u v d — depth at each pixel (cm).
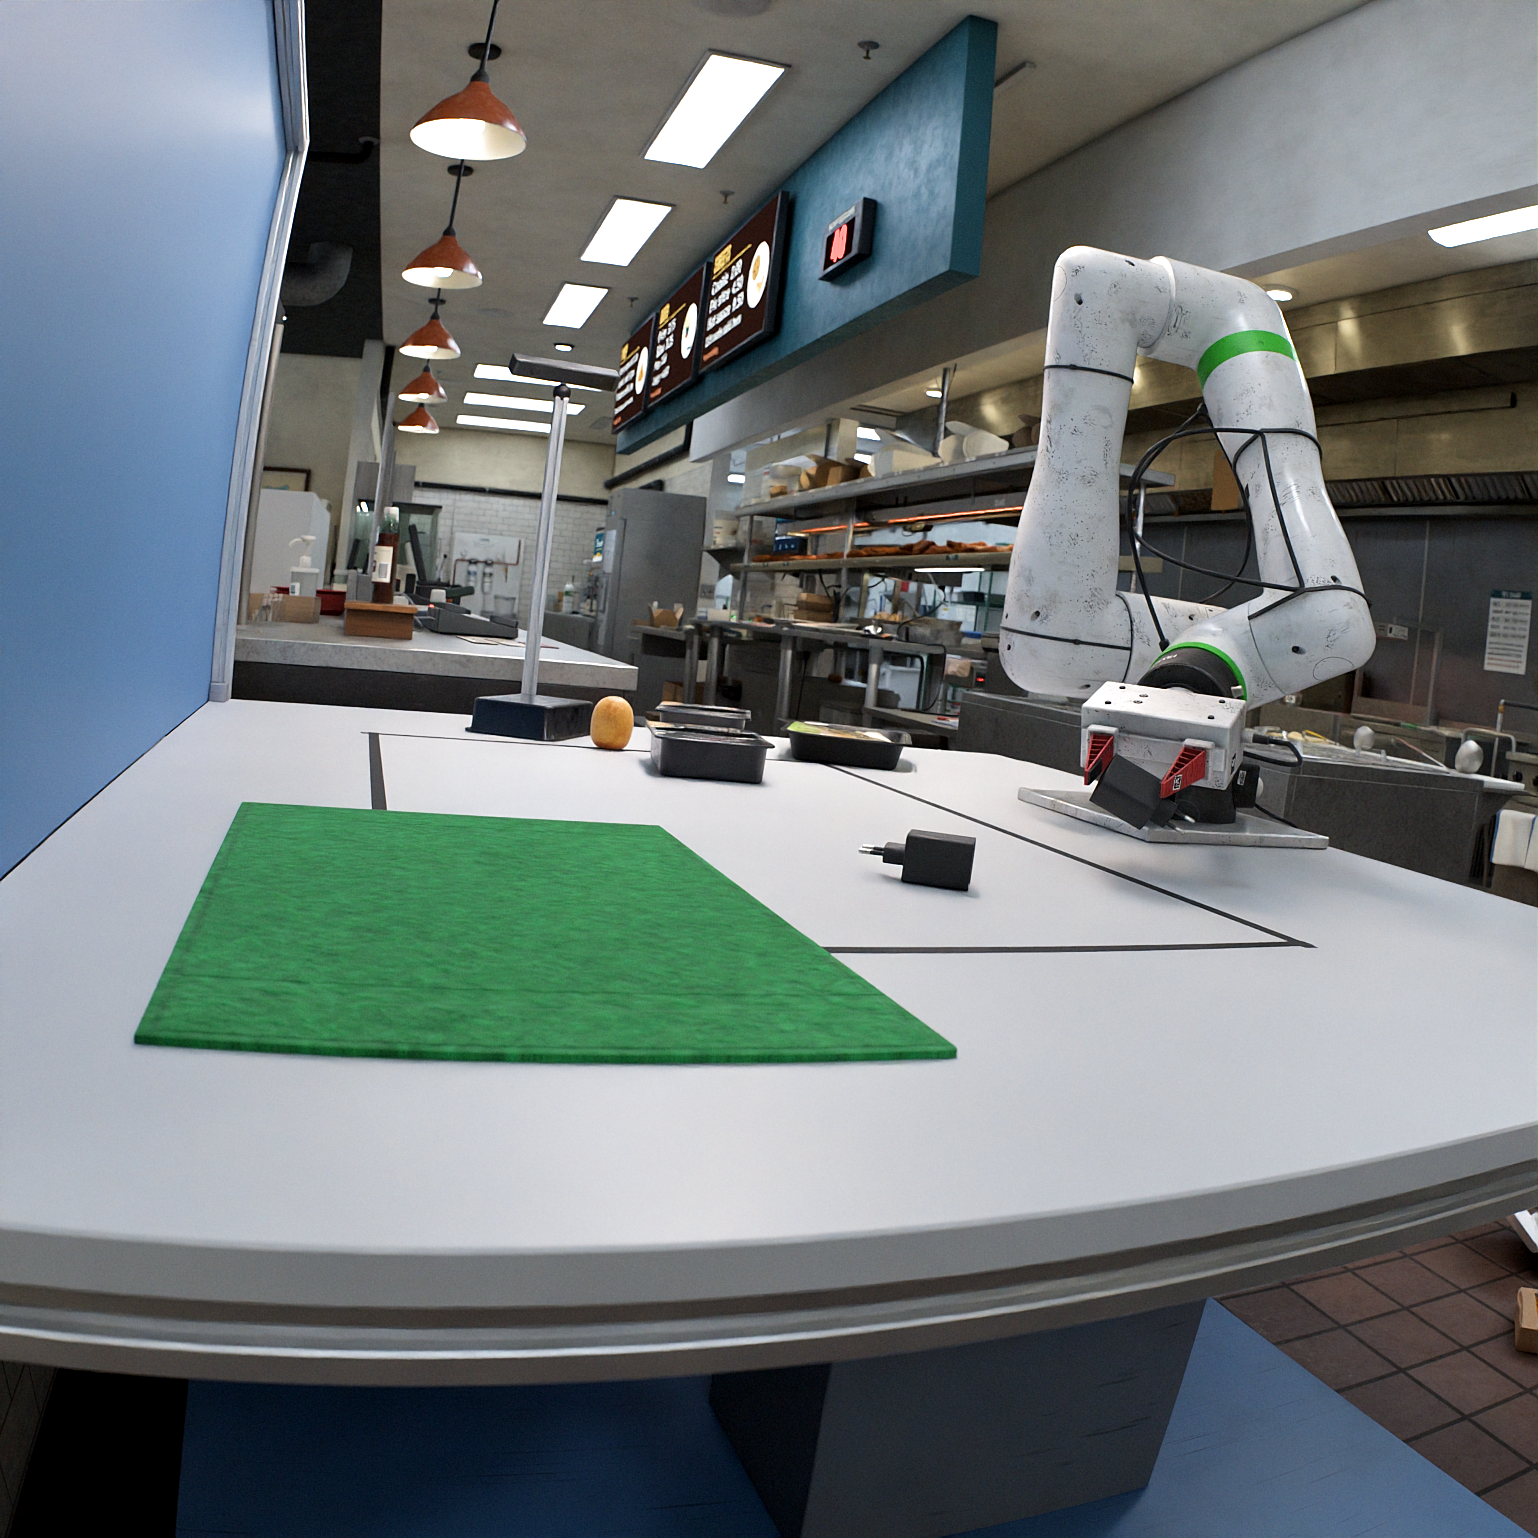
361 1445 98.4
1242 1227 42.4
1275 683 116.7
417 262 377.8
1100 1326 96.3
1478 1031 63.7
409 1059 46.6
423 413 779.9
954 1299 40.7
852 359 648.9
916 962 70.6
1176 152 360.8
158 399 98.8
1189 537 791.9
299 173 161.4
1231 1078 54.0
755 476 877.7
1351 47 273.9
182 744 122.7
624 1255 34.3
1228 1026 62.5
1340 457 516.2
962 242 337.5
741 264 533.7
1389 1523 93.4
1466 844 246.7
